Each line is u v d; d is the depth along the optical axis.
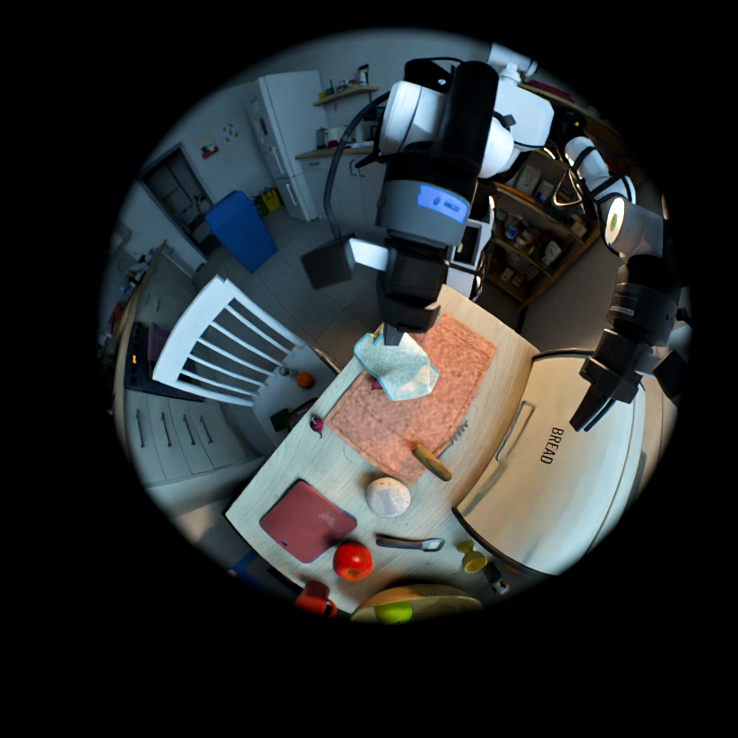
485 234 0.464
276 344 0.501
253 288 1.336
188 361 0.601
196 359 0.260
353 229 1.651
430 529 0.159
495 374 0.290
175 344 0.191
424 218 0.104
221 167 0.968
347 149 0.742
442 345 0.314
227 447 0.519
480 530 0.107
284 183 1.267
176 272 0.961
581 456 0.093
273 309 1.219
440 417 0.258
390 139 0.089
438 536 0.149
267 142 0.761
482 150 0.058
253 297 1.285
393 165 0.094
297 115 0.627
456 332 0.325
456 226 0.112
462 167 0.074
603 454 0.069
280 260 1.486
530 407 0.220
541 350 0.672
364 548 0.128
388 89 0.473
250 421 0.824
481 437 0.240
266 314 0.416
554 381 0.205
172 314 0.682
